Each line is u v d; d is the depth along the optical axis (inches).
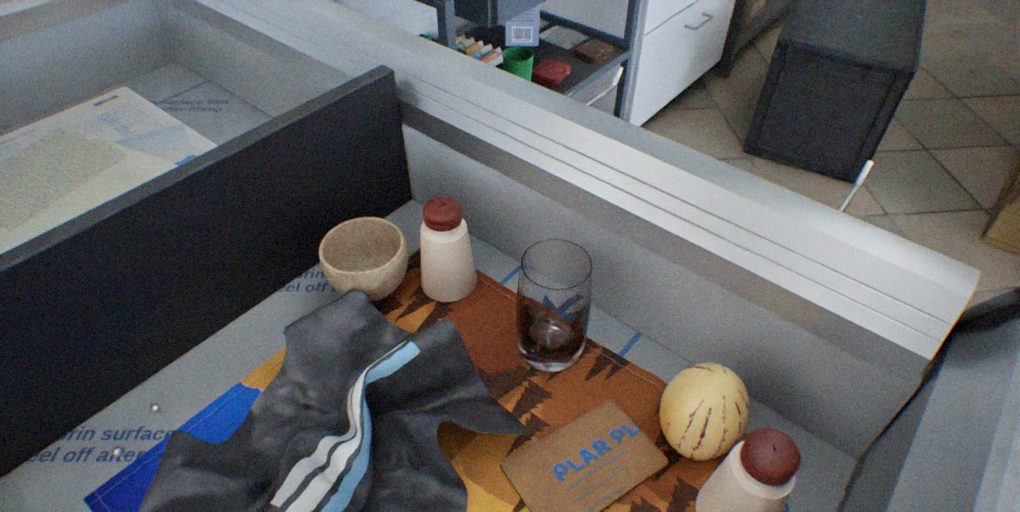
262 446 21.30
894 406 19.04
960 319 17.87
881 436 19.96
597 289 25.53
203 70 39.43
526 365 24.00
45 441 21.23
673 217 21.04
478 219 28.38
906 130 90.32
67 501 20.09
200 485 18.59
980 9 121.32
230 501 19.06
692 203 20.70
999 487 12.46
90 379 21.50
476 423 19.95
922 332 17.40
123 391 22.79
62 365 20.45
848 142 77.94
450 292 25.85
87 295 20.03
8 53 34.10
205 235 22.53
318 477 18.39
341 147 25.78
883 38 74.72
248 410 22.51
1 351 18.71
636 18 63.21
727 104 95.05
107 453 21.30
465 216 28.95
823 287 18.71
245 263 24.58
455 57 26.24
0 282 17.81
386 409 22.01
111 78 38.76
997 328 16.70
